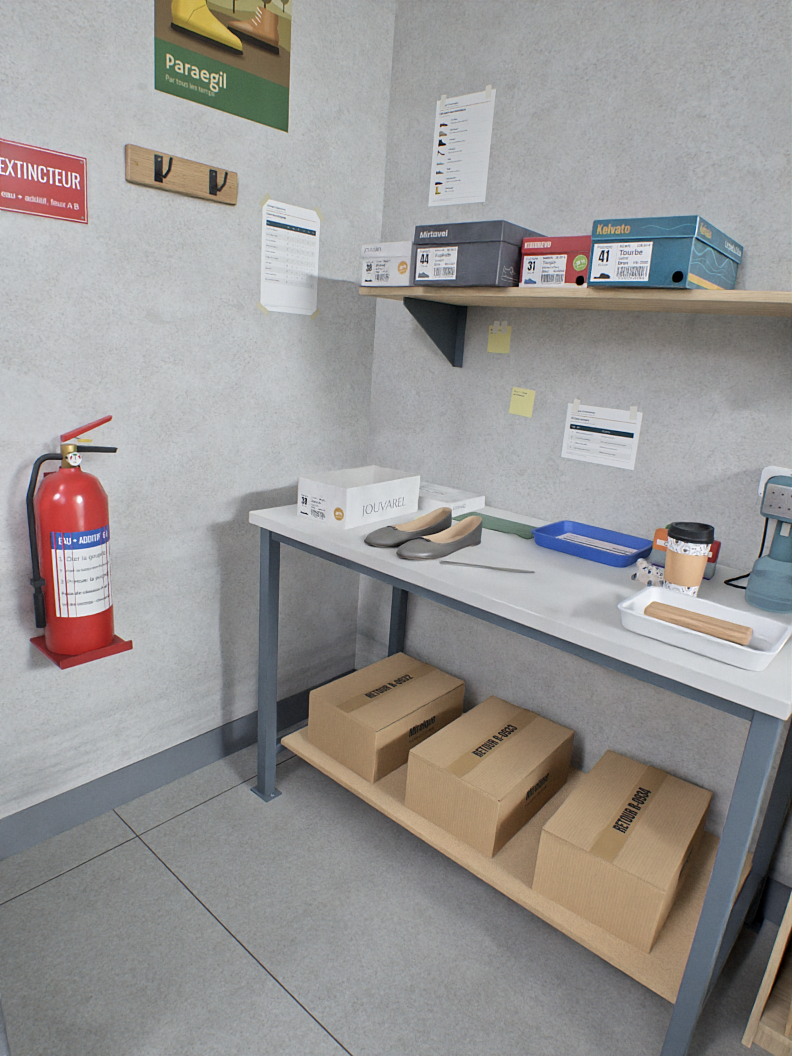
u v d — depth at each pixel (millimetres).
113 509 1655
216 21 1555
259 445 1955
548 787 1730
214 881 1624
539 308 1797
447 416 2059
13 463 1451
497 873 1492
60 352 1473
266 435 1966
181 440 1757
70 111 1368
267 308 1863
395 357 2163
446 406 2056
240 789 1974
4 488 1448
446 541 1555
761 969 1473
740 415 1501
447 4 1834
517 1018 1331
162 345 1655
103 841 1719
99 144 1429
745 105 1392
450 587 1310
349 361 2151
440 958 1460
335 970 1411
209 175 1620
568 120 1659
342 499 1612
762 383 1460
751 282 1443
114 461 1629
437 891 1650
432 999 1361
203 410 1787
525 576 1383
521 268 1507
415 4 1904
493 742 1712
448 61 1862
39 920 1463
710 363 1528
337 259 2015
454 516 1838
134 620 1771
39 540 1437
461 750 1670
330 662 2417
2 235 1330
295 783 2022
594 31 1578
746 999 1396
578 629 1135
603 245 1301
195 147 1596
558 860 1395
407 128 1993
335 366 2110
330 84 1846
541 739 1744
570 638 1147
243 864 1687
